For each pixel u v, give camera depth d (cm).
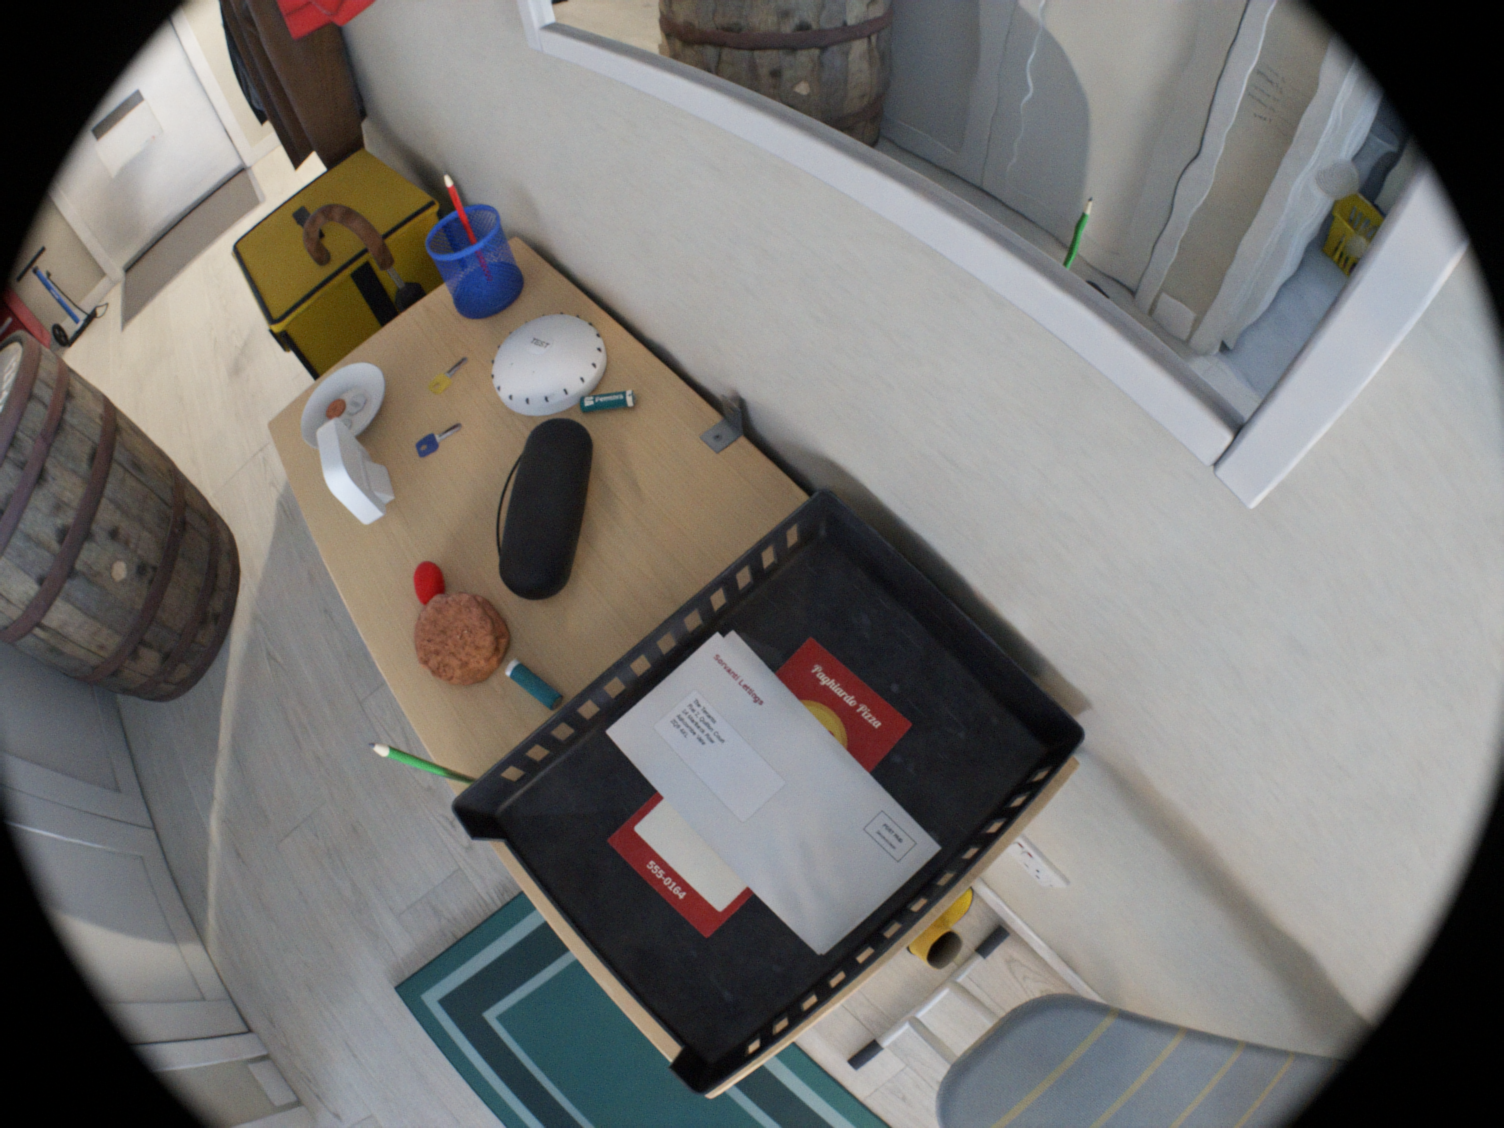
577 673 52.9
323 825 123.4
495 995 108.6
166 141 201.9
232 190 242.5
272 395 175.2
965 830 45.9
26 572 78.2
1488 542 12.7
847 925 43.4
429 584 54.0
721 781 48.2
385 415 64.9
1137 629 34.5
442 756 50.4
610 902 45.2
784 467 61.7
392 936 113.7
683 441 61.0
